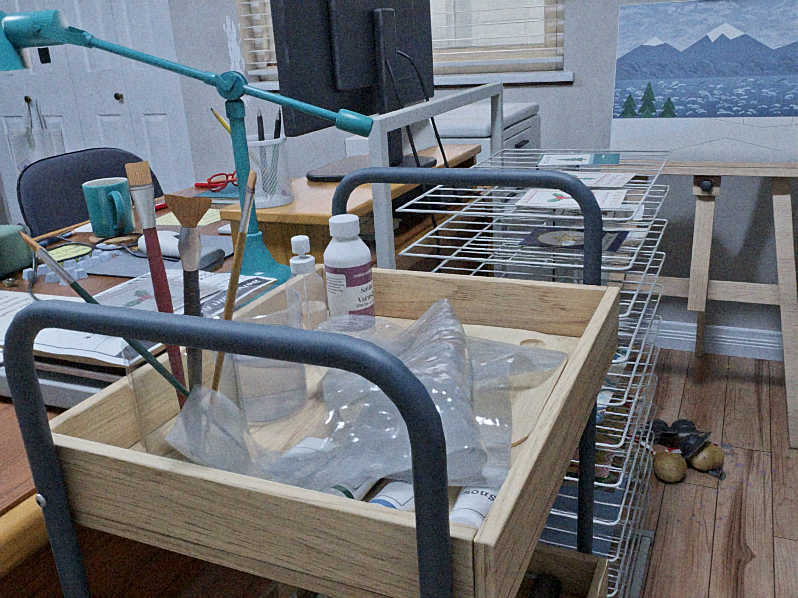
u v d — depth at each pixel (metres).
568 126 2.425
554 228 1.100
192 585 0.843
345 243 0.778
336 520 0.434
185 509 0.487
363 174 0.828
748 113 1.830
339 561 0.444
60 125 3.359
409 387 0.362
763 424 2.030
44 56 0.921
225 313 0.544
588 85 2.357
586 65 2.340
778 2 1.775
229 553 0.484
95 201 1.338
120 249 1.256
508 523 0.416
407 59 1.357
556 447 0.522
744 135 1.839
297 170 2.905
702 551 1.571
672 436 1.950
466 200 1.506
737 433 1.996
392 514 0.421
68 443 0.520
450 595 0.402
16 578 0.627
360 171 0.830
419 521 0.384
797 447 1.901
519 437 0.588
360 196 1.145
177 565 0.816
